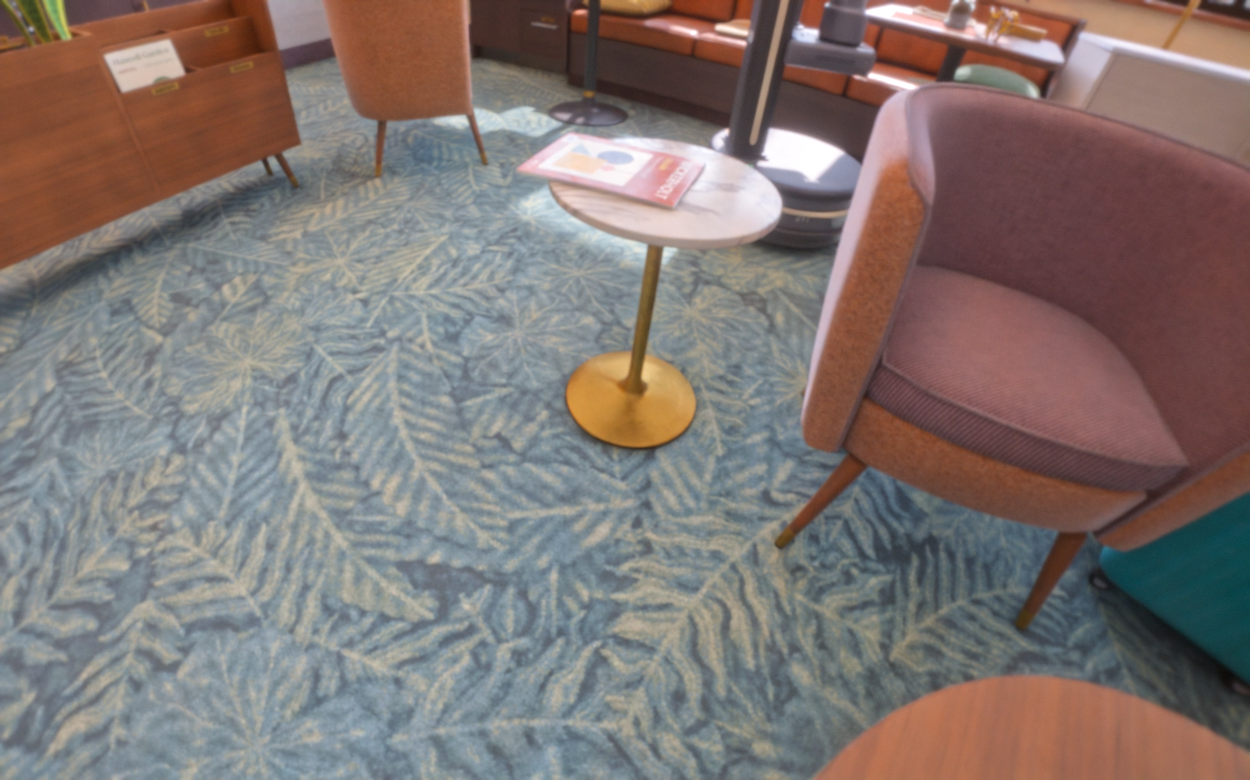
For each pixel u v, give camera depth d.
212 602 0.874
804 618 0.904
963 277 0.924
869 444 0.830
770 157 1.756
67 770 0.662
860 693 0.807
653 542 1.014
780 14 1.407
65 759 0.671
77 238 1.770
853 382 0.770
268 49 1.698
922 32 1.424
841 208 1.669
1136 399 0.702
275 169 2.177
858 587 0.945
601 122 2.580
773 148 1.823
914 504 1.079
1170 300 0.733
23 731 0.689
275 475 1.079
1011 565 0.971
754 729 0.772
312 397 1.240
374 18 1.628
